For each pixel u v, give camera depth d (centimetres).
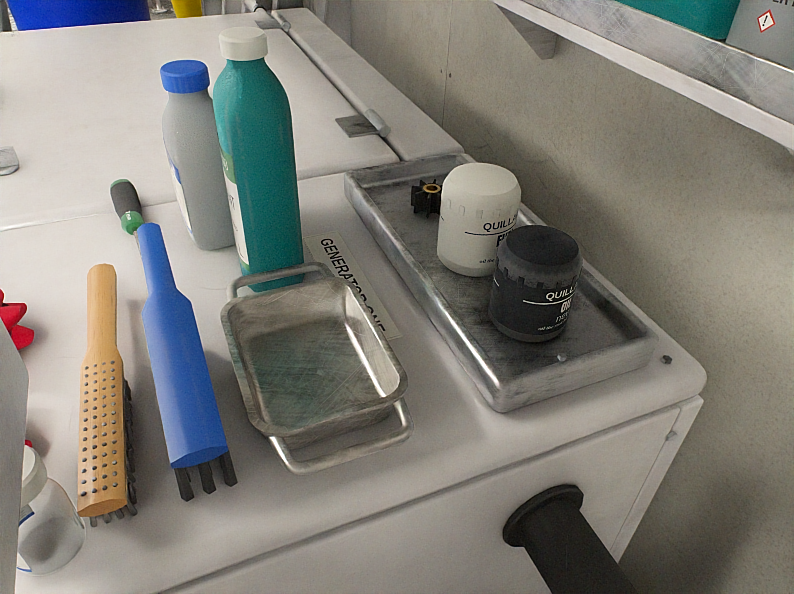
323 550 47.8
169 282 54.5
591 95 90.4
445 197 62.0
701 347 81.6
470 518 54.7
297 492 45.7
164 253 57.7
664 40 48.0
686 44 46.2
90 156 87.5
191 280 65.5
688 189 77.6
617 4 51.8
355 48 180.9
